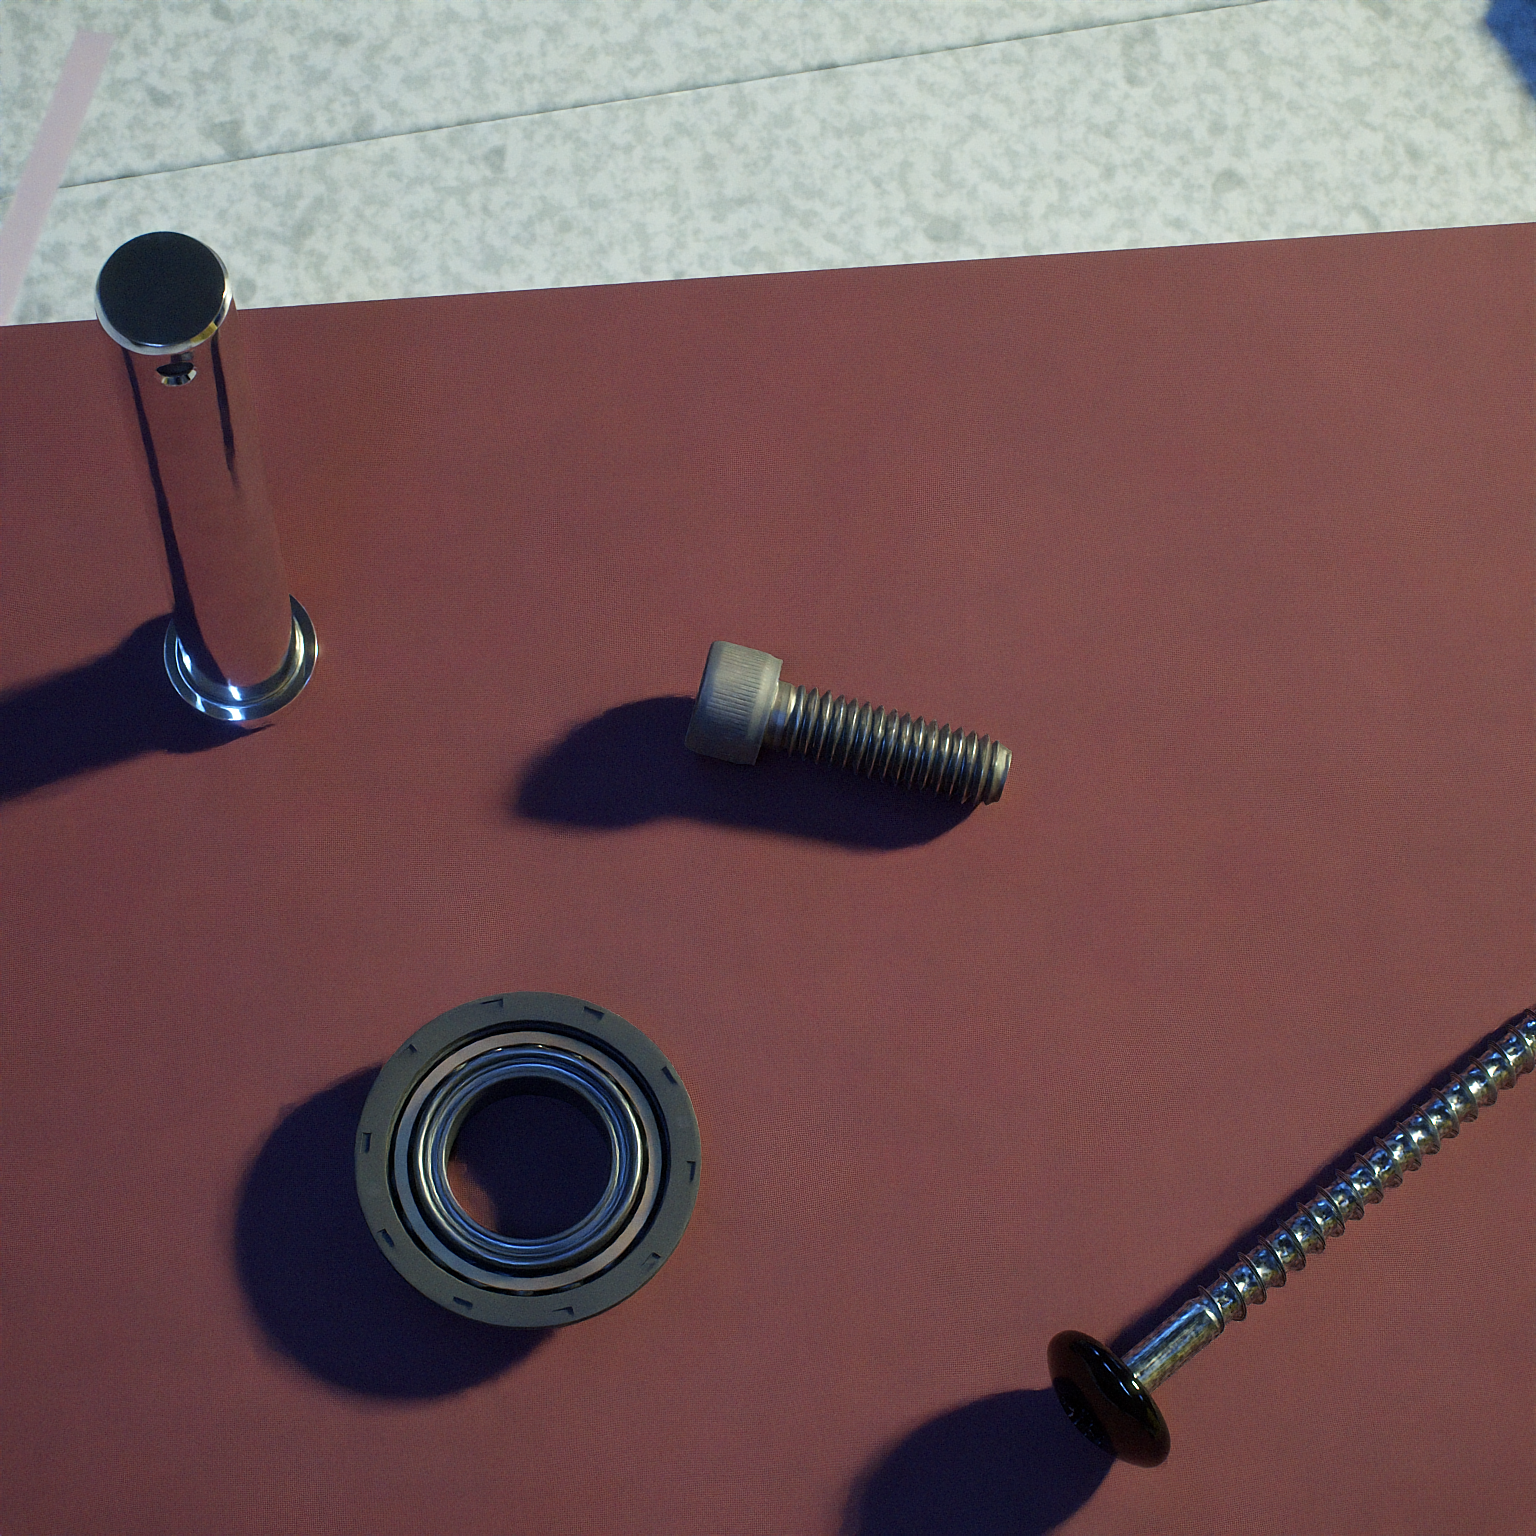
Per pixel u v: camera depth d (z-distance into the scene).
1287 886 0.465
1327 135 0.498
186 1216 0.450
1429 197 0.496
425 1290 0.440
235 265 0.488
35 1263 0.447
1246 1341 0.449
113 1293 0.447
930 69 0.499
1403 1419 0.446
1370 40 0.502
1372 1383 0.448
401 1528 0.440
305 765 0.466
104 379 0.480
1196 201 0.495
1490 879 0.466
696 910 0.462
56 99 0.494
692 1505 0.441
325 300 0.487
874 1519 0.441
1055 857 0.465
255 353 0.482
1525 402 0.484
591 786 0.466
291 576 0.473
